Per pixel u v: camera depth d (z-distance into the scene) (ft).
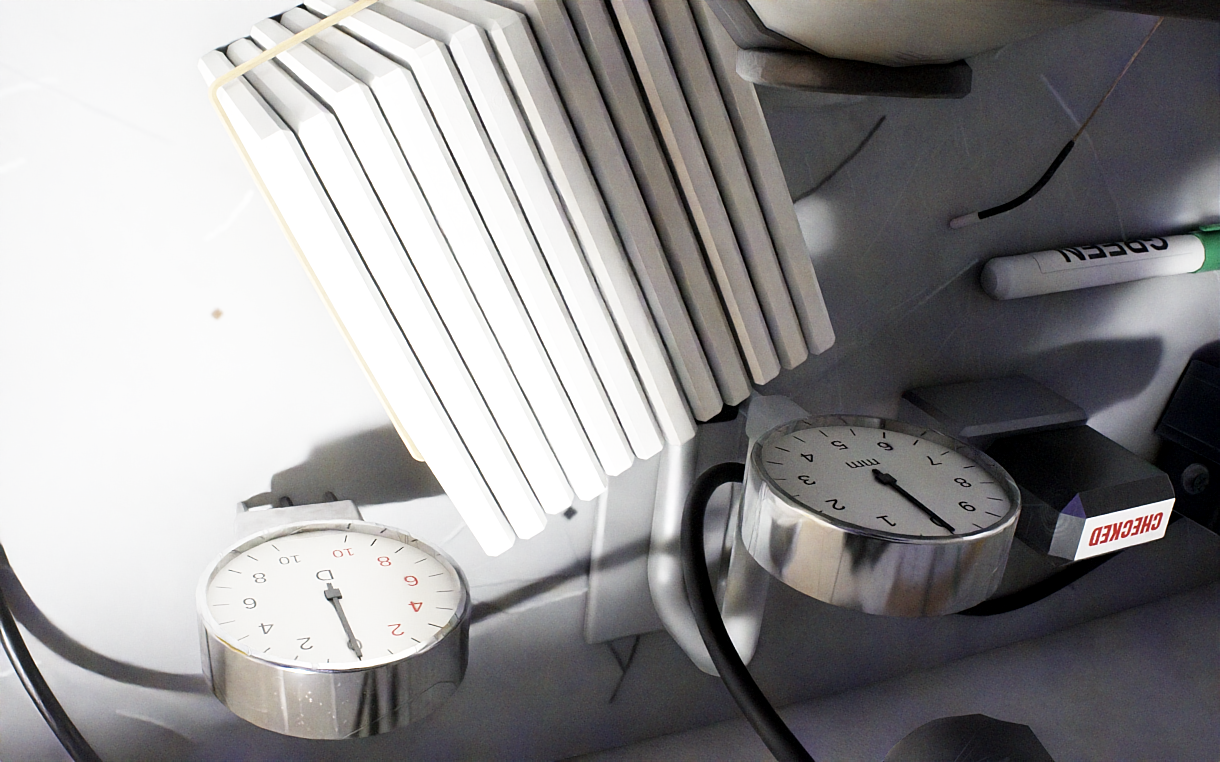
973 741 0.408
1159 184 1.166
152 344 0.804
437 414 0.612
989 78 1.017
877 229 1.030
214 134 0.766
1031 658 1.354
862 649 1.248
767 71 0.239
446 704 1.040
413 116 0.544
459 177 0.570
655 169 0.612
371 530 0.827
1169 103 1.128
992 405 1.096
